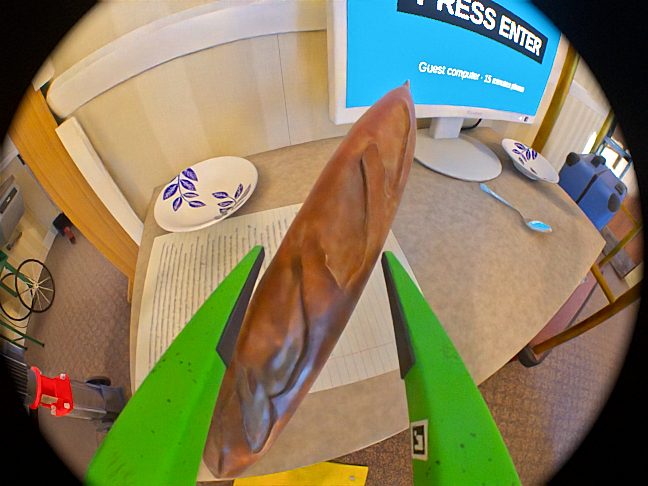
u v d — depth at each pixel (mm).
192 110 273
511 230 250
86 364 774
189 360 64
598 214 307
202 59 221
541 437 483
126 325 928
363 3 138
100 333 890
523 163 343
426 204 280
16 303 790
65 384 432
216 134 318
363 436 140
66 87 138
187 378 58
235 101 288
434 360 65
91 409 494
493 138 416
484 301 197
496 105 271
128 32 144
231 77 257
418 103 249
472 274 217
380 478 553
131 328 195
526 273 210
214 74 244
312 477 566
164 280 230
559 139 590
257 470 125
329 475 569
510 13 132
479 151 341
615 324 649
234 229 268
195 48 200
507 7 125
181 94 247
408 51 188
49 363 724
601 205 291
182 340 70
